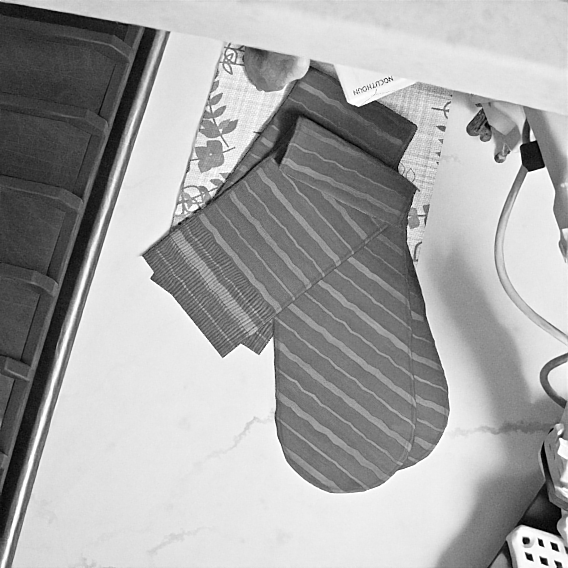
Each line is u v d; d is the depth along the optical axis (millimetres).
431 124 747
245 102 753
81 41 714
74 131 740
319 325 702
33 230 719
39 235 718
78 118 694
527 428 685
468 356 700
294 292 704
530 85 243
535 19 239
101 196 726
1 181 681
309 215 718
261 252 712
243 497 674
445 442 683
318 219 717
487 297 712
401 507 672
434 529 667
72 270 711
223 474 679
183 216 728
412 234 723
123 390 695
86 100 747
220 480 677
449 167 739
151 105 755
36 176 731
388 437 680
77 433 687
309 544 665
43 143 738
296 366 695
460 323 706
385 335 700
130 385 696
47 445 684
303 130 722
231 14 245
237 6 243
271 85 735
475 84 249
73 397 694
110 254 722
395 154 734
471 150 743
